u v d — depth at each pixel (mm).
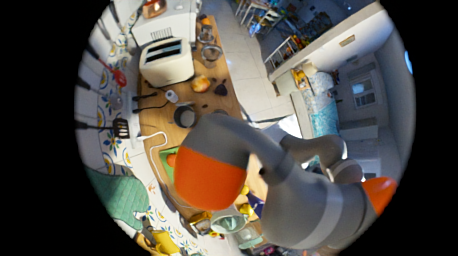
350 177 122
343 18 1398
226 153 113
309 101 1557
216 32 604
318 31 2860
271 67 1927
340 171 171
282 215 57
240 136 111
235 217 274
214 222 230
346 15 1168
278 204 69
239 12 2052
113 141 107
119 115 170
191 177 87
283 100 1866
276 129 664
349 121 2774
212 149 110
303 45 1130
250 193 436
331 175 206
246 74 1644
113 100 113
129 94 241
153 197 184
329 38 632
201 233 186
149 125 347
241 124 133
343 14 1263
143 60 227
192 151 105
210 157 105
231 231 219
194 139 117
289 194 69
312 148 423
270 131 641
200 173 91
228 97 548
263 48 1978
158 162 327
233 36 1727
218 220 242
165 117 394
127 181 81
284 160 96
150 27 204
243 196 456
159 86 382
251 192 451
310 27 2999
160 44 264
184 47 311
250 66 1715
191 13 268
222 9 1835
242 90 1554
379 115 1267
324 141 371
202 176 90
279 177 80
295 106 1895
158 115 379
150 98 369
